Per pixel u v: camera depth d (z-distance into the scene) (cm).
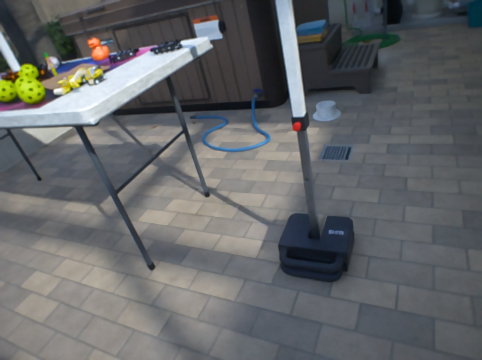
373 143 177.8
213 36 233.7
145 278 134.0
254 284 119.3
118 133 280.9
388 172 154.4
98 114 85.9
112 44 274.0
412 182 144.8
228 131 232.6
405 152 164.4
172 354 103.9
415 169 151.7
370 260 116.2
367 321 98.3
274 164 183.1
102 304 127.6
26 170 260.9
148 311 120.0
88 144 105.8
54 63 153.2
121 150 248.9
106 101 87.8
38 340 120.0
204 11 225.7
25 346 119.1
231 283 122.1
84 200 198.7
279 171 176.2
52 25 612.6
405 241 119.4
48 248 166.4
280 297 112.3
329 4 421.4
